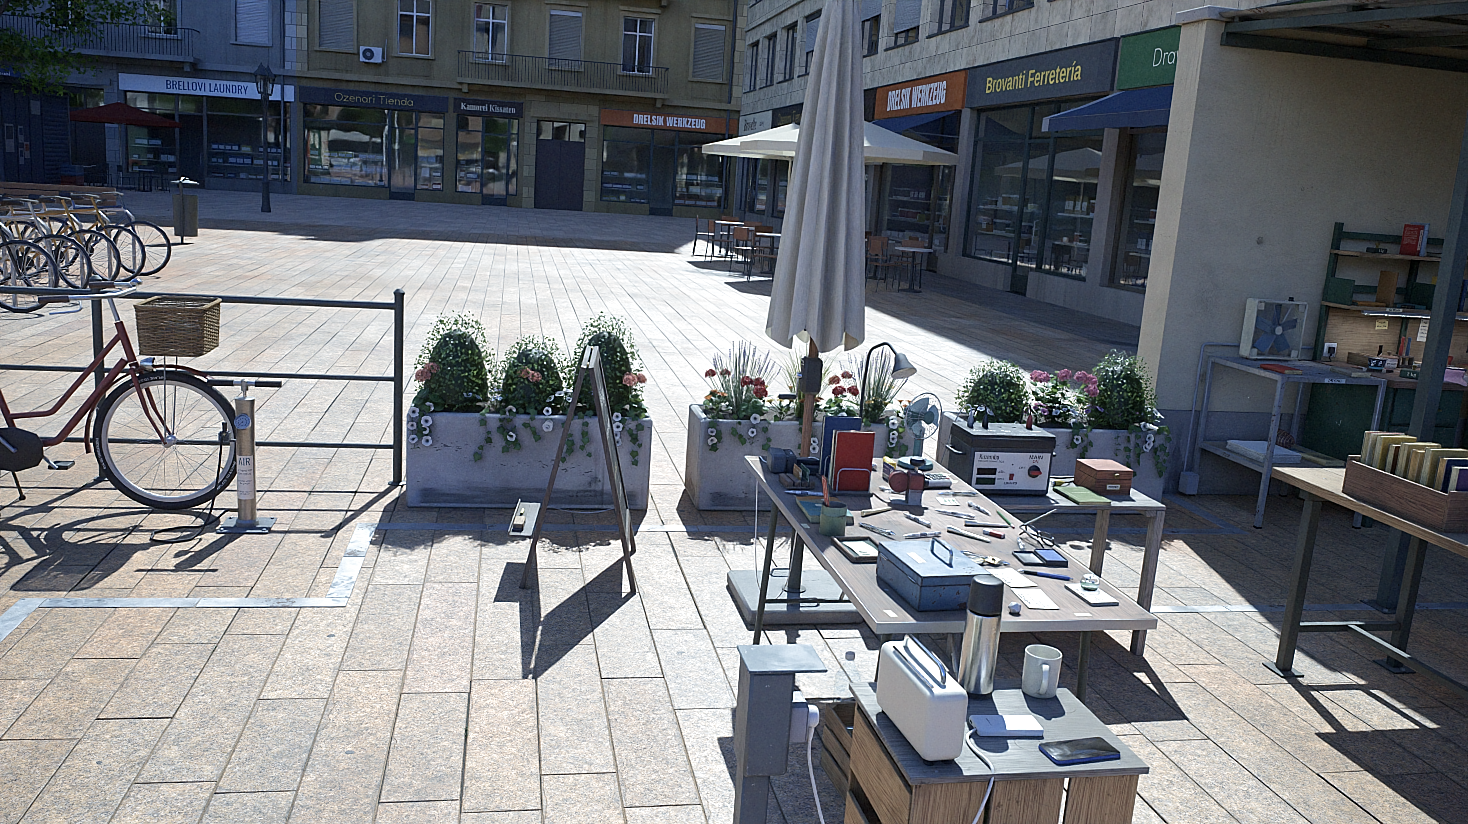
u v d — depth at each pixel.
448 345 5.511
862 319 4.367
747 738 1.961
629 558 4.578
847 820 2.498
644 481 5.713
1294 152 6.513
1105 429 6.207
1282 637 4.240
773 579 4.704
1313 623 4.245
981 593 2.390
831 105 4.126
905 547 2.772
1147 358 6.756
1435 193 6.745
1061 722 2.354
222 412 5.186
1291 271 6.671
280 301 5.609
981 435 4.114
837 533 3.104
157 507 5.213
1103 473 4.286
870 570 2.855
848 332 4.283
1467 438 7.060
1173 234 6.521
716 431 5.705
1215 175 6.450
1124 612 2.679
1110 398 6.227
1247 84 6.371
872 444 3.527
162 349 5.053
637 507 5.735
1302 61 6.404
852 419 3.675
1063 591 2.796
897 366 3.684
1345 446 6.509
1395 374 6.392
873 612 2.573
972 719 2.310
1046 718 2.368
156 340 4.907
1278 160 6.505
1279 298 6.693
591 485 5.666
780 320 4.306
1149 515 4.196
